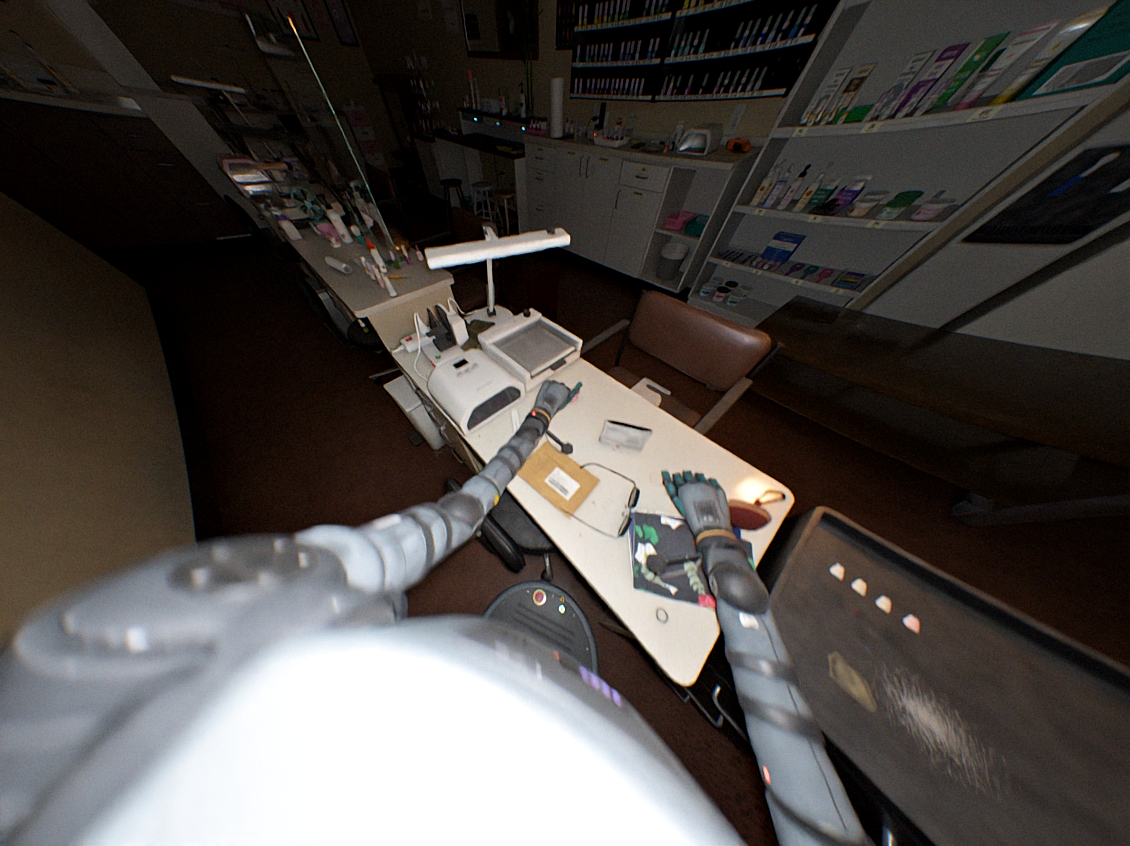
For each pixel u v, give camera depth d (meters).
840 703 0.406
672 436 0.692
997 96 1.344
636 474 0.629
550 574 1.095
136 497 1.159
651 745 0.126
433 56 3.570
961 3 1.439
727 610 0.347
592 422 0.725
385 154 5.200
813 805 0.265
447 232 1.811
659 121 2.214
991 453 1.320
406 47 3.843
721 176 2.093
